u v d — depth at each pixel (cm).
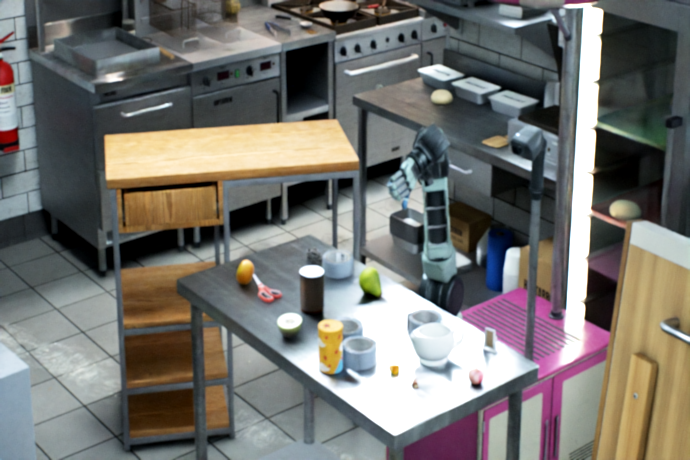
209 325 521.3
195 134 542.0
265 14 765.1
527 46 612.2
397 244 645.9
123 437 539.4
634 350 196.0
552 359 454.5
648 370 191.9
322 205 768.9
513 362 387.7
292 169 509.7
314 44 751.3
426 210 429.5
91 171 658.8
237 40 711.6
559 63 562.8
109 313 641.4
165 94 667.7
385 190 791.0
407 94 625.7
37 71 691.7
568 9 449.5
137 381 522.6
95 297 657.3
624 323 197.2
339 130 547.0
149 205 501.3
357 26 745.2
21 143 707.2
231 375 529.7
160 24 727.4
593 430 471.9
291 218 750.9
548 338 468.1
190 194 503.5
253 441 537.0
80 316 638.4
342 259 447.4
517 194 635.9
